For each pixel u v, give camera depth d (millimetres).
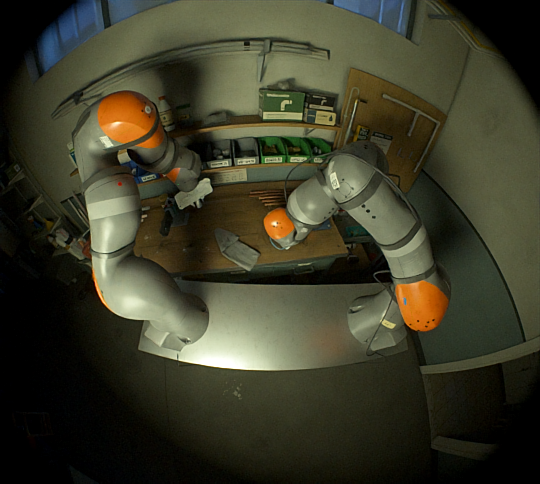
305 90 673
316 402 1100
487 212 545
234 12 295
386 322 483
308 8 278
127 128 220
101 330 1342
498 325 408
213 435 908
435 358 966
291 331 658
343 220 1268
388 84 555
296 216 503
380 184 261
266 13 312
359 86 602
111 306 303
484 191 537
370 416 944
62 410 584
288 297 744
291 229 636
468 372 878
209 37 389
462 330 741
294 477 646
